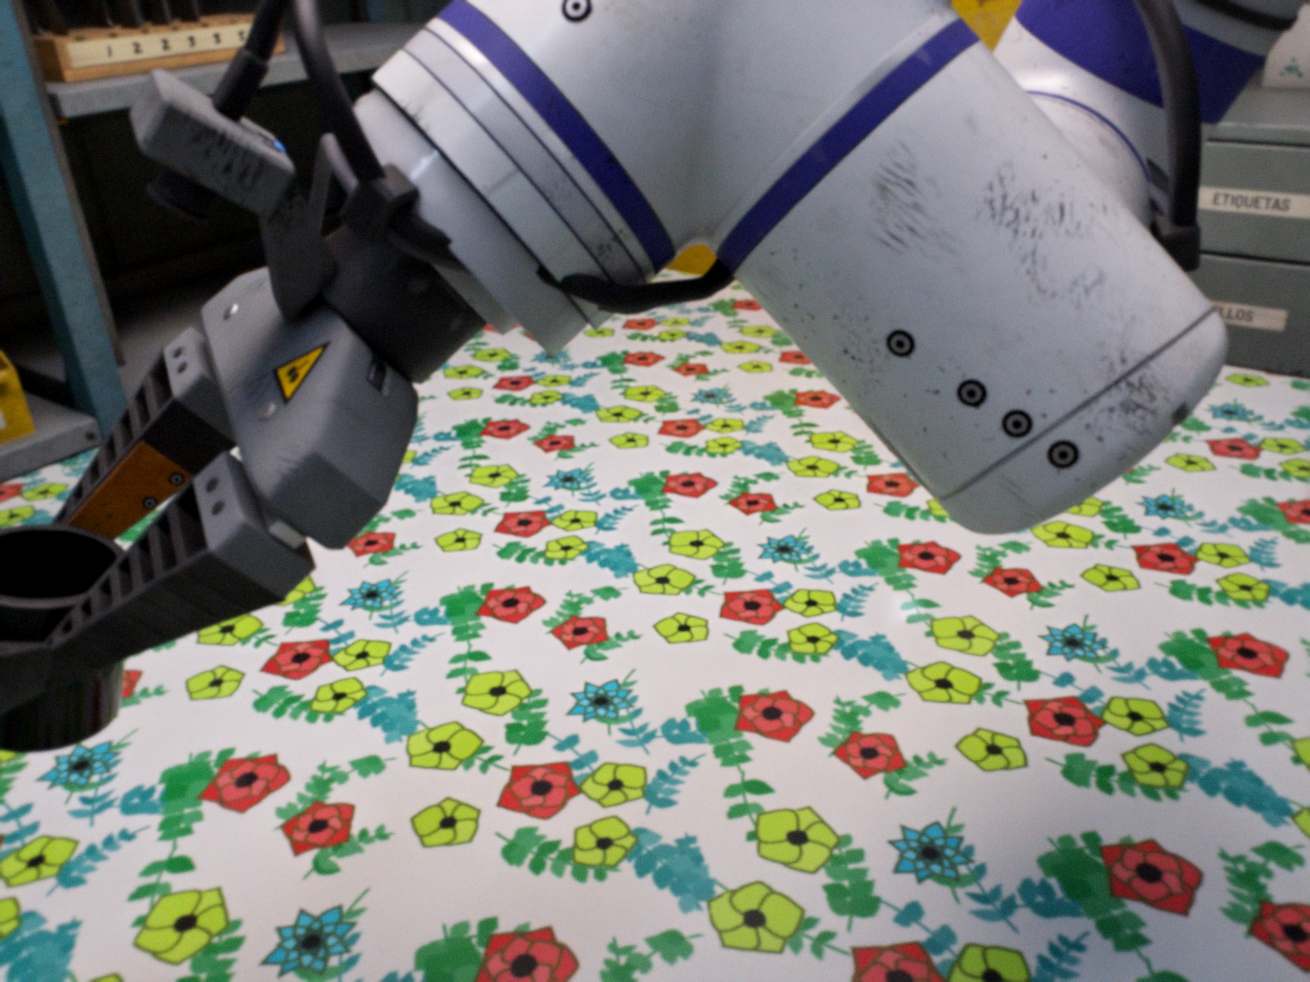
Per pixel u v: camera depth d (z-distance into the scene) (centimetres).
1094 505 81.0
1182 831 52.4
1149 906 48.6
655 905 49.8
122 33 109.0
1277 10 36.0
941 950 47.0
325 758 59.6
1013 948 46.9
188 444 36.0
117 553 34.6
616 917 49.3
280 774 58.6
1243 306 114.4
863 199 29.3
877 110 28.8
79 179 143.8
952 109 29.1
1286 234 109.5
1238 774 55.6
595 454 92.4
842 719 60.7
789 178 29.7
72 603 31.9
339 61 122.3
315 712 63.2
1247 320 114.7
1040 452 30.1
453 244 29.3
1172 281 30.5
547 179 29.1
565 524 81.8
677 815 54.7
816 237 30.2
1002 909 48.8
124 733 62.2
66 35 106.2
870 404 32.8
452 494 86.9
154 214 153.3
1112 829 52.7
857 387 32.7
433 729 61.4
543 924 49.1
